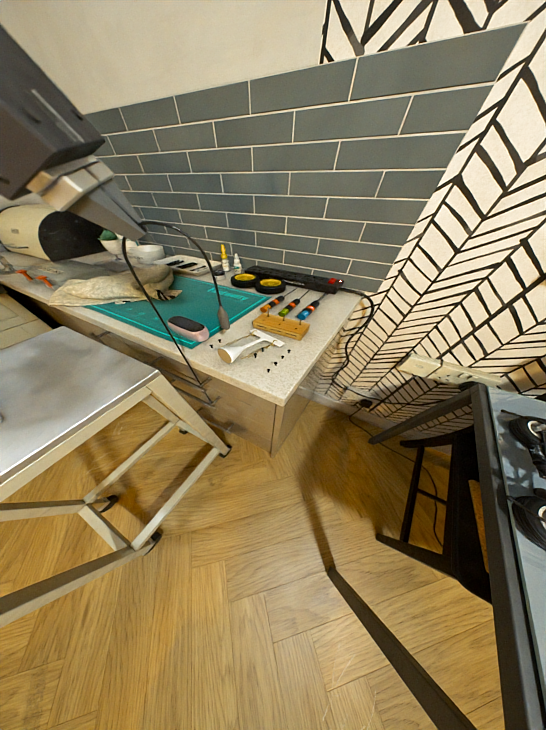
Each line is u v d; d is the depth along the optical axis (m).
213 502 0.847
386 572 0.696
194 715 0.510
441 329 0.557
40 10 0.440
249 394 0.412
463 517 0.500
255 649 0.582
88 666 0.561
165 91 0.445
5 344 0.750
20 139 0.104
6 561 0.716
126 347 0.621
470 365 0.598
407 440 0.979
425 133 0.329
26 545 0.748
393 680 0.546
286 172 0.453
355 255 0.515
